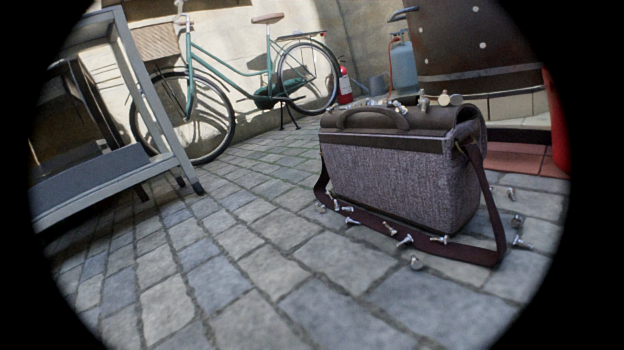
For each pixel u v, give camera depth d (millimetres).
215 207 854
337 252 468
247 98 1813
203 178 1278
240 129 2067
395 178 445
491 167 574
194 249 622
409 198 439
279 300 397
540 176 478
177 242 683
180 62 1707
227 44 1885
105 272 623
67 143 1369
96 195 754
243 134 2090
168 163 916
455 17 637
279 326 346
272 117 2230
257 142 1836
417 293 332
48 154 1303
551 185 436
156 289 498
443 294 315
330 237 518
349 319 326
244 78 2019
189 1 1654
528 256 314
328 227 561
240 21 1912
